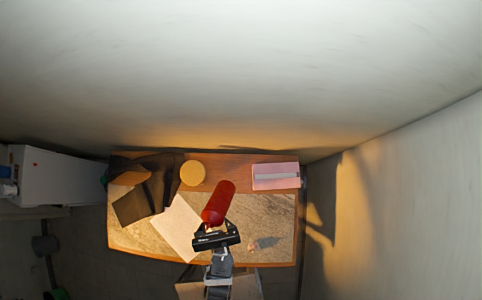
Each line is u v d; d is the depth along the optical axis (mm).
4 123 424
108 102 391
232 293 846
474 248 185
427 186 387
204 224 613
